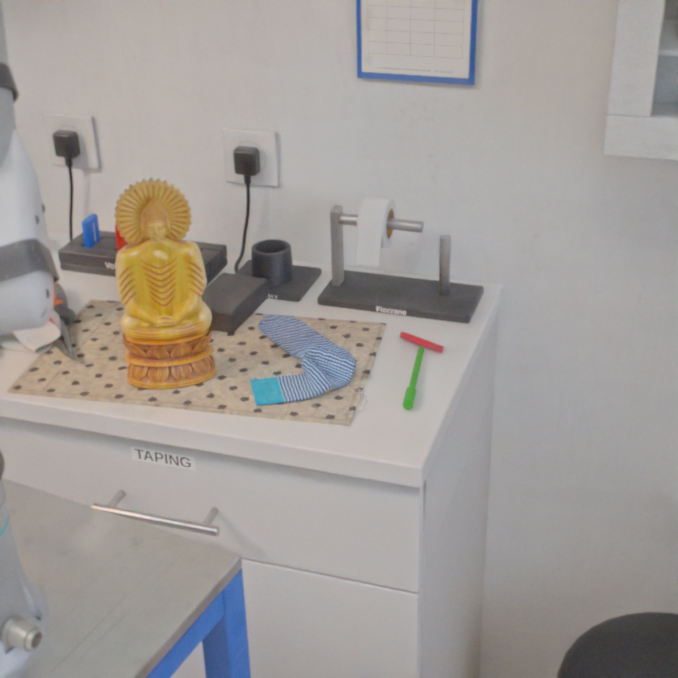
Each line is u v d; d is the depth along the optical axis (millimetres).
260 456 1266
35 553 1095
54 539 1113
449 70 1469
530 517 1783
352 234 1642
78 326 1503
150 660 967
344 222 1524
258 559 1372
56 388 1359
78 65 1653
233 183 1665
